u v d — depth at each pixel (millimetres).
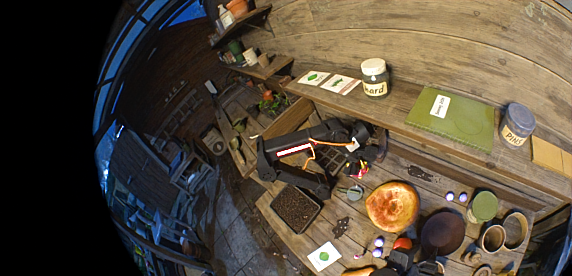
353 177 752
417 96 422
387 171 735
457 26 276
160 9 515
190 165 1996
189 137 1929
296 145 437
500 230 326
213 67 2020
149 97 1085
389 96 447
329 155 818
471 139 279
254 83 1674
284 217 621
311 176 591
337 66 648
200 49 1699
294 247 547
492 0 176
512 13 160
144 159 1103
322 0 443
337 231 579
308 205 650
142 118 1001
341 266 468
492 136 266
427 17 309
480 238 347
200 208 1556
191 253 735
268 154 408
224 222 1393
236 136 1037
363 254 493
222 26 892
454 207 529
